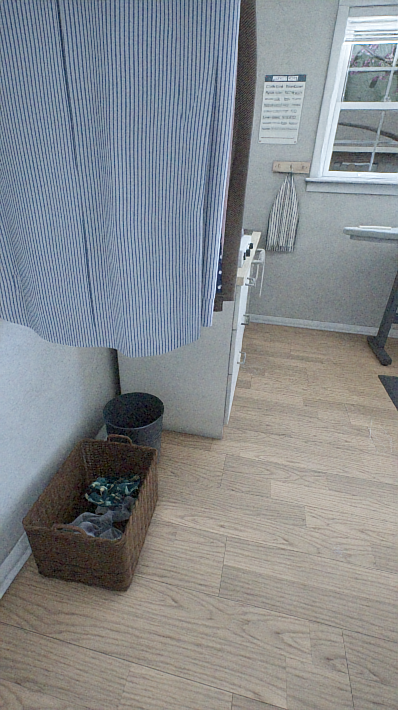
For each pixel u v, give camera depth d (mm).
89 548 855
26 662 787
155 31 420
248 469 1372
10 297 649
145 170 496
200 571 994
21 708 718
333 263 2633
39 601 904
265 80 2202
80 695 740
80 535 841
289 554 1053
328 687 770
